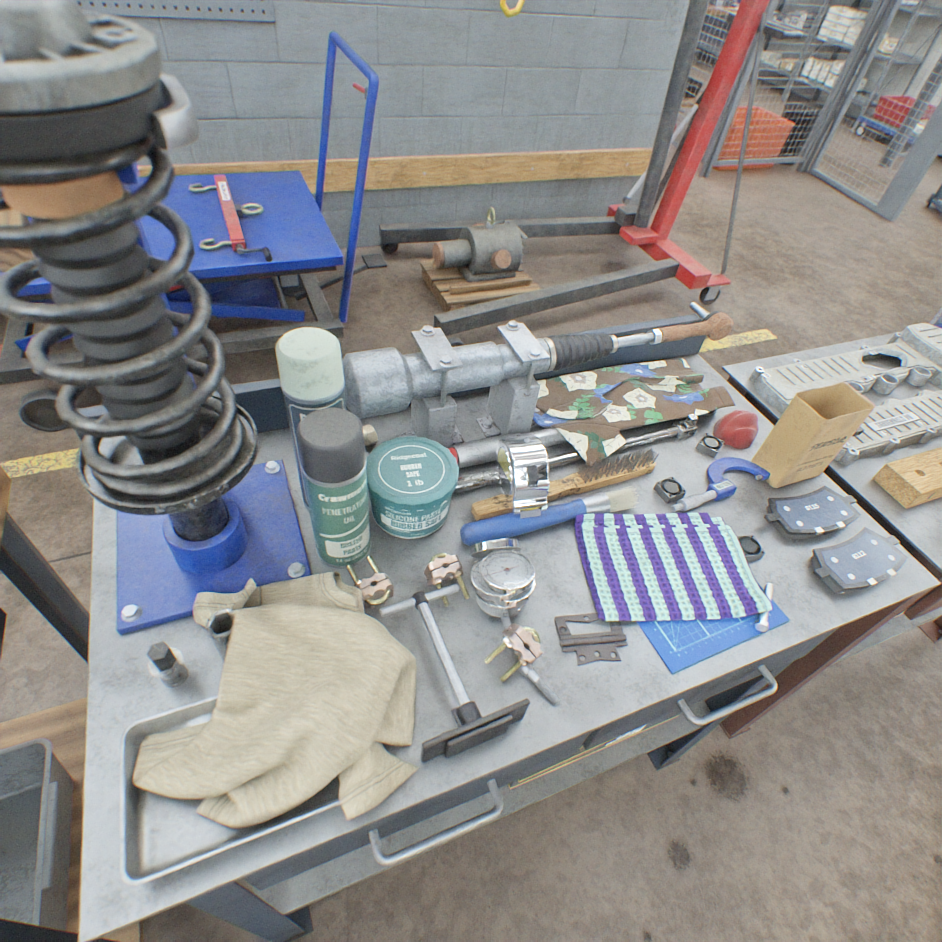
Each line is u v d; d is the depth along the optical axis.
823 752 1.442
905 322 3.034
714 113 2.553
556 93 2.820
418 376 0.721
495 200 3.106
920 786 1.409
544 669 0.623
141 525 0.684
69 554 1.616
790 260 3.423
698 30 2.266
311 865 0.628
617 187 3.335
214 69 2.260
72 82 0.288
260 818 0.482
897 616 1.314
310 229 1.988
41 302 1.751
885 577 0.732
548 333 2.625
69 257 0.375
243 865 0.480
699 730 1.280
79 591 1.543
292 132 2.516
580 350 0.807
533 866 1.218
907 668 1.628
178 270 0.401
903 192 3.899
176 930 1.093
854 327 2.943
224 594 0.625
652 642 0.655
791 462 0.810
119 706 0.555
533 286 2.727
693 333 0.887
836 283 3.272
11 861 0.950
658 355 1.037
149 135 0.361
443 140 2.779
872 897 1.239
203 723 0.542
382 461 0.697
